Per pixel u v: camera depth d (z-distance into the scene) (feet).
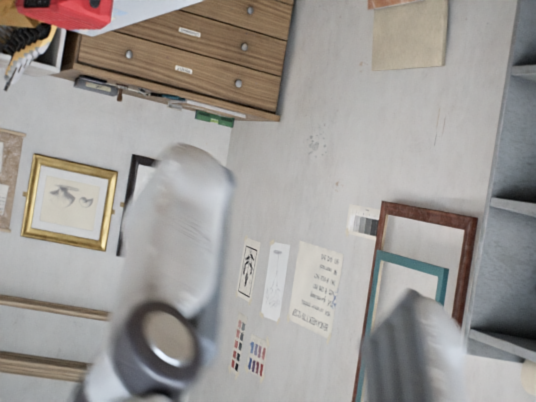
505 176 8.300
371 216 11.962
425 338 0.543
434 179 10.802
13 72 7.714
